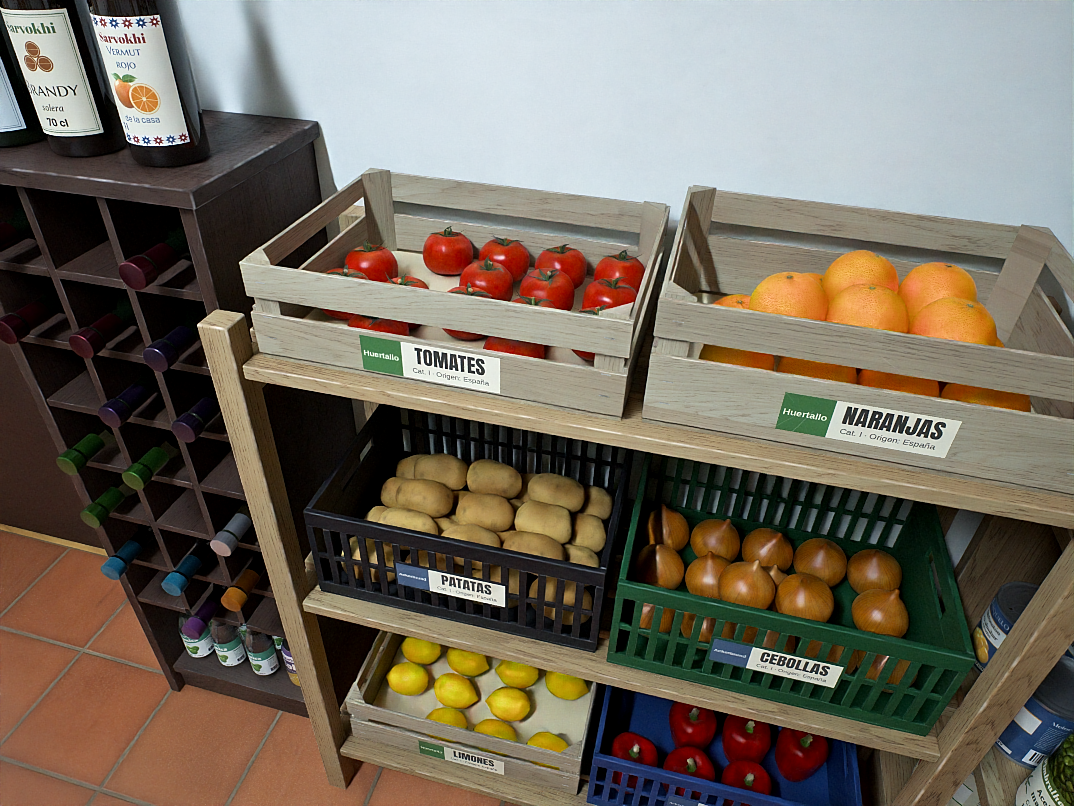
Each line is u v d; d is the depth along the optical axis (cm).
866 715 89.0
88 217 92.5
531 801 120.1
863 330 60.6
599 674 94.6
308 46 92.2
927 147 81.3
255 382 81.8
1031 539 101.8
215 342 76.3
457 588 95.8
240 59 95.4
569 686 131.4
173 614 141.5
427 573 95.5
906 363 61.3
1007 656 75.9
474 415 74.2
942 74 76.9
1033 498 65.0
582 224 92.4
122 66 74.0
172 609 129.5
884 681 84.7
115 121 83.4
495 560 90.9
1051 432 61.5
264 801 131.1
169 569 122.2
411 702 133.1
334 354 76.5
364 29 89.2
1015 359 58.7
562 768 117.3
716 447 69.6
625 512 118.7
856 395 64.2
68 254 90.5
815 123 82.8
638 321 70.5
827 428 66.8
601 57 84.4
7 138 84.2
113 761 136.0
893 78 78.3
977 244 82.1
